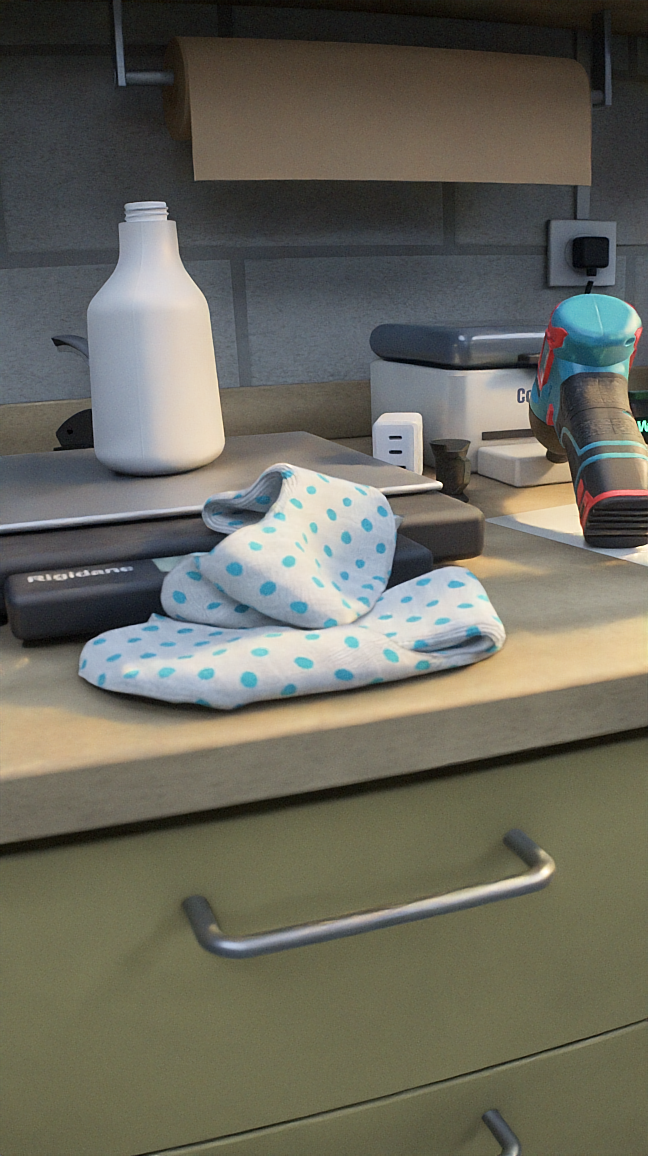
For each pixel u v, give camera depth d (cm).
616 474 54.2
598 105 91.6
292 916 39.7
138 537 48.2
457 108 82.5
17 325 89.8
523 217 101.4
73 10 81.3
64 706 37.1
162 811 34.2
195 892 37.7
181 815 37.4
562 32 95.6
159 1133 42.0
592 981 47.4
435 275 100.8
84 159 86.4
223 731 34.6
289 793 35.7
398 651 37.4
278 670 35.9
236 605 41.5
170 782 33.9
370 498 46.3
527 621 44.9
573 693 38.2
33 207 86.5
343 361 100.9
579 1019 48.2
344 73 78.7
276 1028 41.7
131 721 35.6
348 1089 44.7
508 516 65.2
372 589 43.3
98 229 89.0
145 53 84.7
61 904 36.0
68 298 90.4
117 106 85.6
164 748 33.6
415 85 80.7
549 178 87.3
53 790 32.6
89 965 37.4
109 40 83.2
